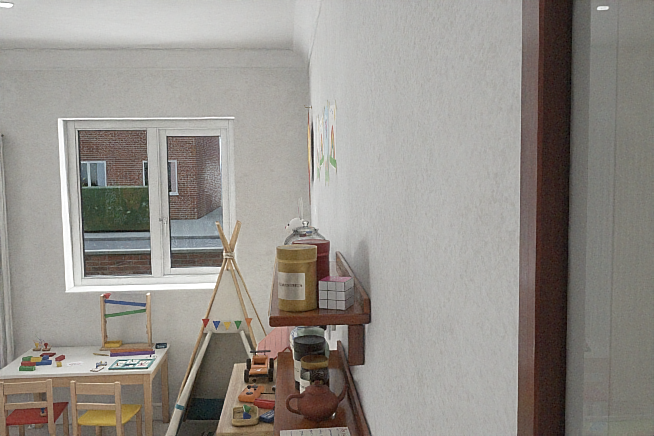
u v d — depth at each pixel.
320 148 2.844
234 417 2.114
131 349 4.118
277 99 4.257
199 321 4.341
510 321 0.442
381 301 1.058
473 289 0.529
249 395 2.263
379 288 1.079
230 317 3.714
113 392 3.481
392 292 0.944
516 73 0.422
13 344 4.263
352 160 1.482
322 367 1.444
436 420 0.673
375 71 1.079
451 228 0.597
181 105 4.216
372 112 1.125
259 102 4.250
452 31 0.580
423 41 0.702
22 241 4.213
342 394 1.405
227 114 4.242
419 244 0.743
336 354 1.848
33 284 4.241
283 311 1.216
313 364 1.437
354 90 1.412
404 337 0.852
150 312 4.225
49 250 4.230
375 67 1.078
